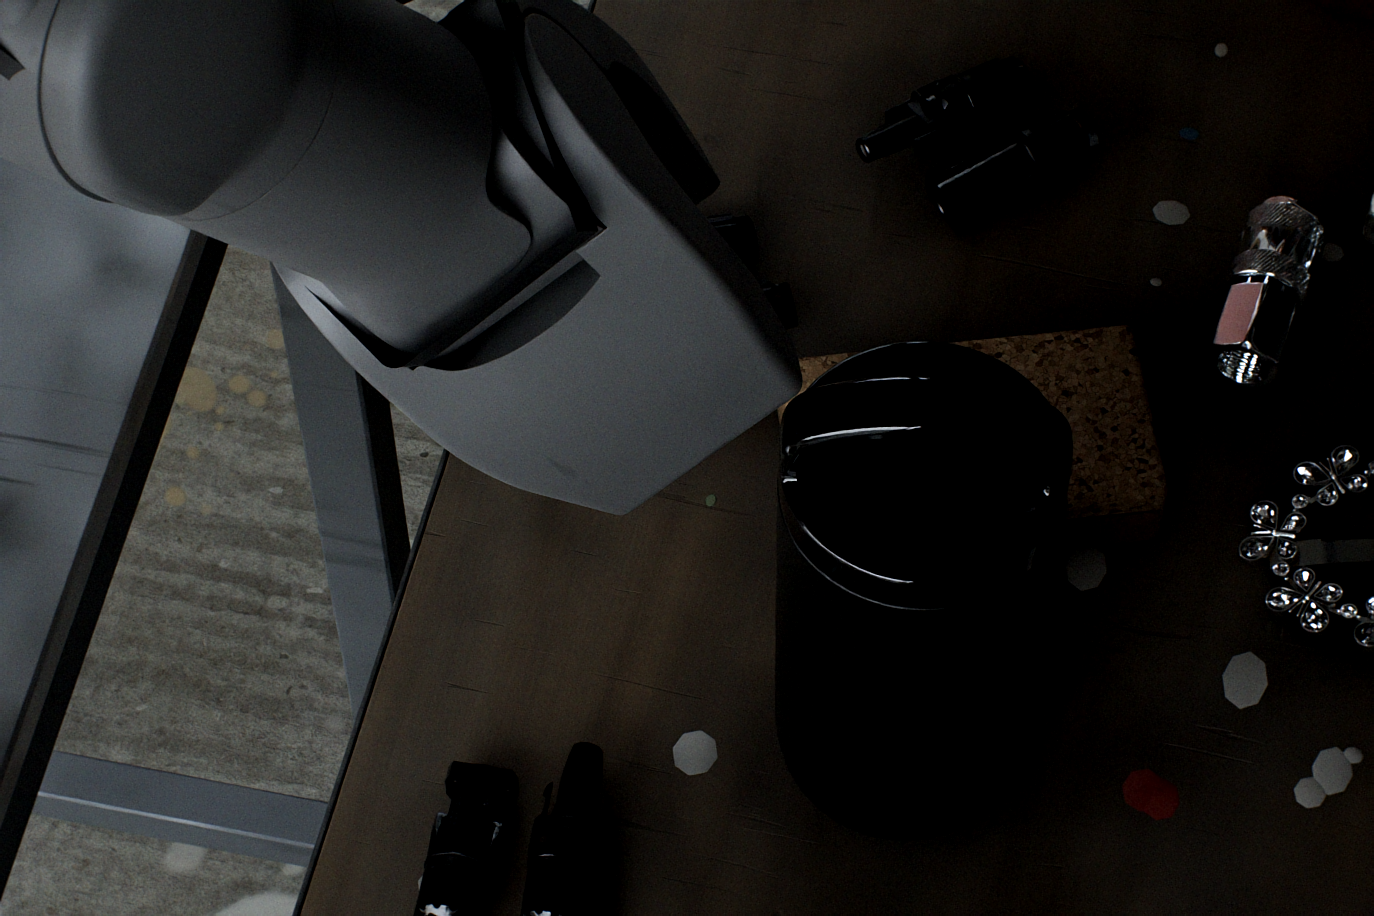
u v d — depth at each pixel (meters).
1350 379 1.150
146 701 2.117
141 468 1.165
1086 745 1.082
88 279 1.163
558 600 1.110
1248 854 1.062
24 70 0.710
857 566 0.927
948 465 0.940
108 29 0.702
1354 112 1.206
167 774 1.862
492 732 1.086
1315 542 1.112
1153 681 1.093
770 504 1.127
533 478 0.897
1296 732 1.083
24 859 2.064
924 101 1.189
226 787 1.858
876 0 1.233
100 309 1.157
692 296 0.867
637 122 0.920
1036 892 1.056
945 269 1.174
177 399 2.228
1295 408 1.144
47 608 1.099
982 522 0.932
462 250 0.833
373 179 0.793
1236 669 1.094
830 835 1.067
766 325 0.890
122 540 1.158
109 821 1.866
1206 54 1.220
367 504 1.535
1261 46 1.221
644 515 1.126
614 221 0.852
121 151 0.717
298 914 1.057
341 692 2.119
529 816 1.071
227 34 0.726
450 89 0.812
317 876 1.061
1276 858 1.061
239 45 0.731
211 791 1.856
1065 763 1.079
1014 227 1.182
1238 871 1.059
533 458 0.892
